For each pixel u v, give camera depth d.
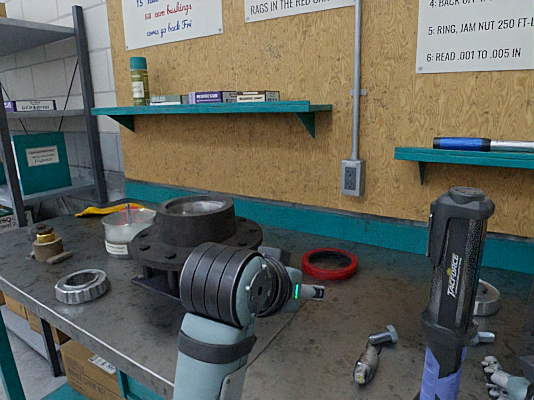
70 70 1.792
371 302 0.764
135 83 1.333
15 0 1.957
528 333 0.635
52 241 1.012
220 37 1.210
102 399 1.301
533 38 0.751
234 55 1.196
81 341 0.697
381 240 1.051
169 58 1.362
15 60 2.108
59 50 1.810
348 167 1.010
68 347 1.378
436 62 0.870
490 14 0.784
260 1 1.094
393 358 0.591
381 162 1.007
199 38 1.260
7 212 2.002
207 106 1.091
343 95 1.023
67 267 0.961
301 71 1.077
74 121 1.875
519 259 0.860
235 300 0.278
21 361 1.794
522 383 0.317
